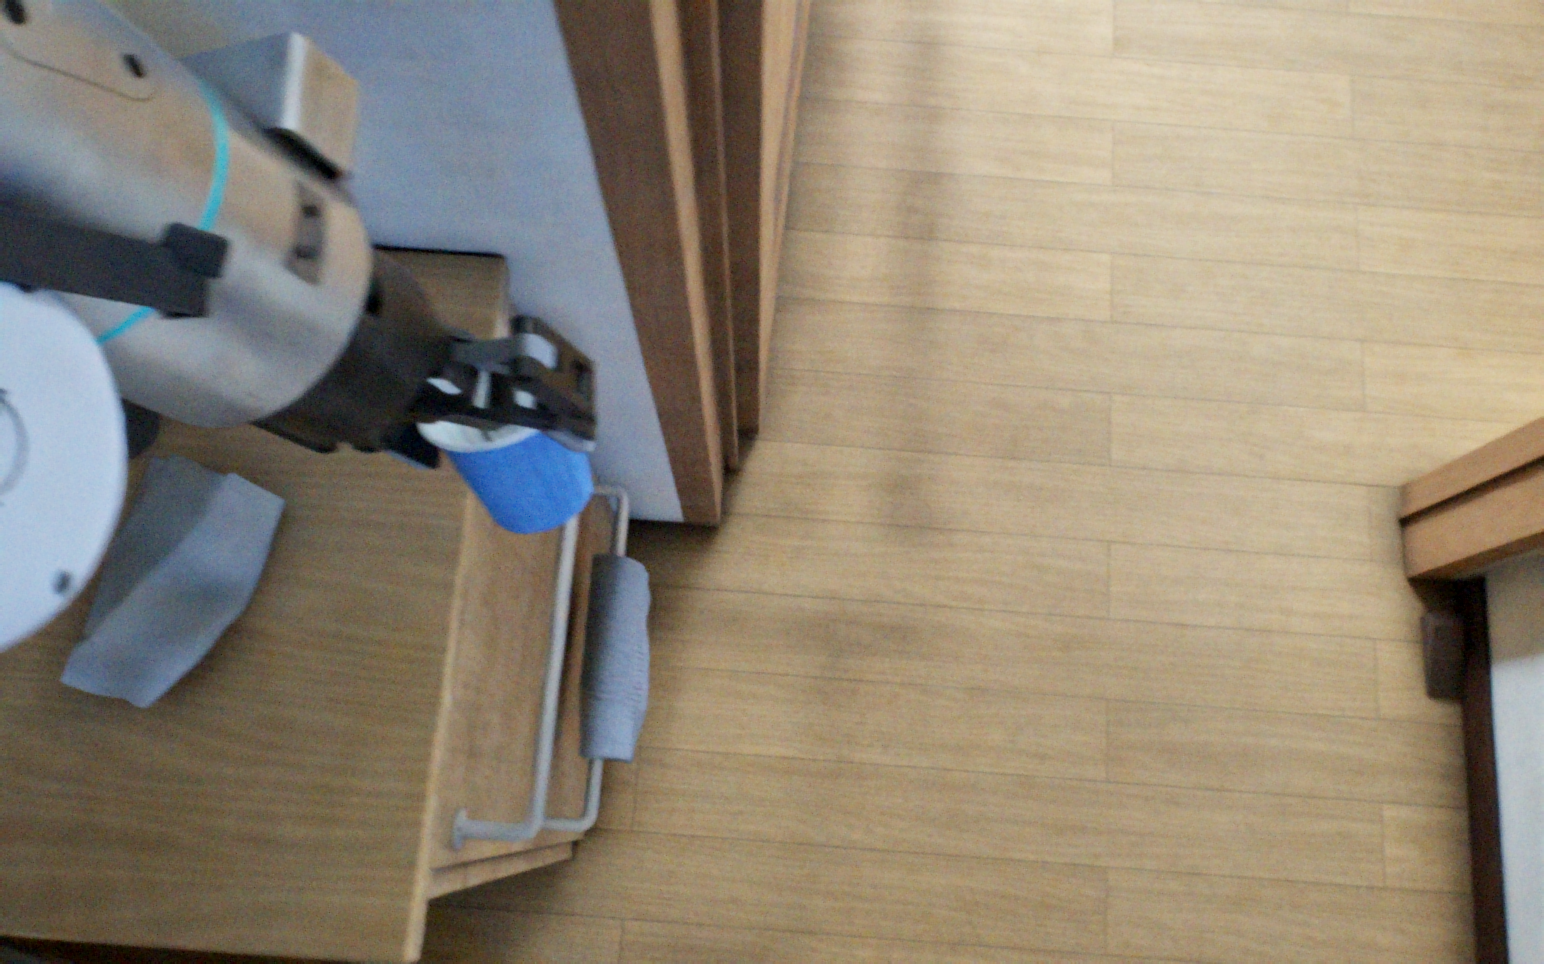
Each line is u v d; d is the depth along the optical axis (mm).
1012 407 1878
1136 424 1875
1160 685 1782
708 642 1786
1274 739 1766
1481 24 2050
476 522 918
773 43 1027
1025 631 1797
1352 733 1770
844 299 1916
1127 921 1704
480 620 1004
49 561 317
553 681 1003
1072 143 1986
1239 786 1750
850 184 1963
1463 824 1742
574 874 1707
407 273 496
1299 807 1744
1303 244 1950
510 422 539
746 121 1009
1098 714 1771
